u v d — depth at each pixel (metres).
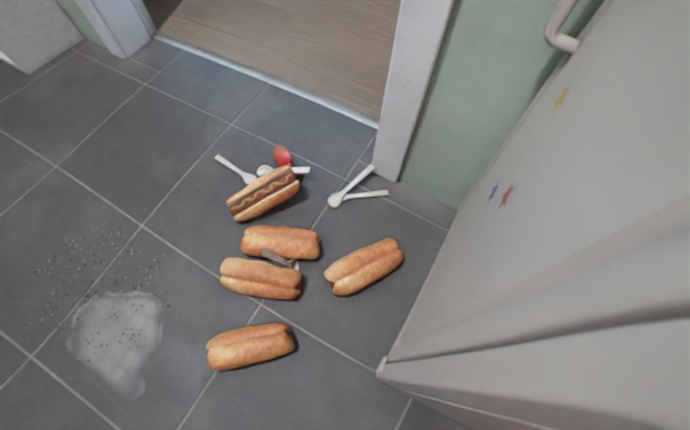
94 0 0.739
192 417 0.517
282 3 1.010
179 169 0.725
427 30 0.394
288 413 0.527
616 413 0.075
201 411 0.522
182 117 0.791
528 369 0.119
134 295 0.600
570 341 0.103
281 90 0.834
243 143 0.759
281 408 0.530
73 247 0.637
